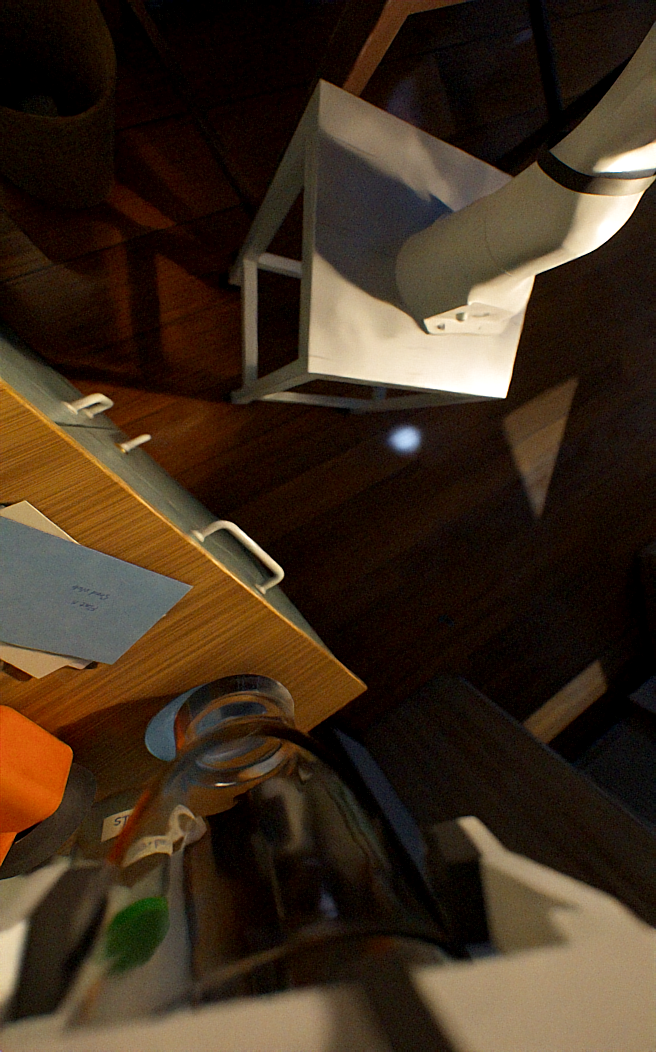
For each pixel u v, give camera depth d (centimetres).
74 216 75.8
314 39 82.3
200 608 33.2
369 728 176.9
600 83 84.4
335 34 39.7
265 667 38.8
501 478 157.8
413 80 93.2
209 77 77.3
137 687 33.3
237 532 42.9
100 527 27.5
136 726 34.6
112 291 82.5
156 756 34.0
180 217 83.1
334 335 48.6
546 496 175.5
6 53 60.1
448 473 143.9
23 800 25.3
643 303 158.0
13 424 23.3
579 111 90.0
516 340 61.7
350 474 125.2
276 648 38.5
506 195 35.2
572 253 35.9
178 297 88.0
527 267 39.1
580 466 178.8
